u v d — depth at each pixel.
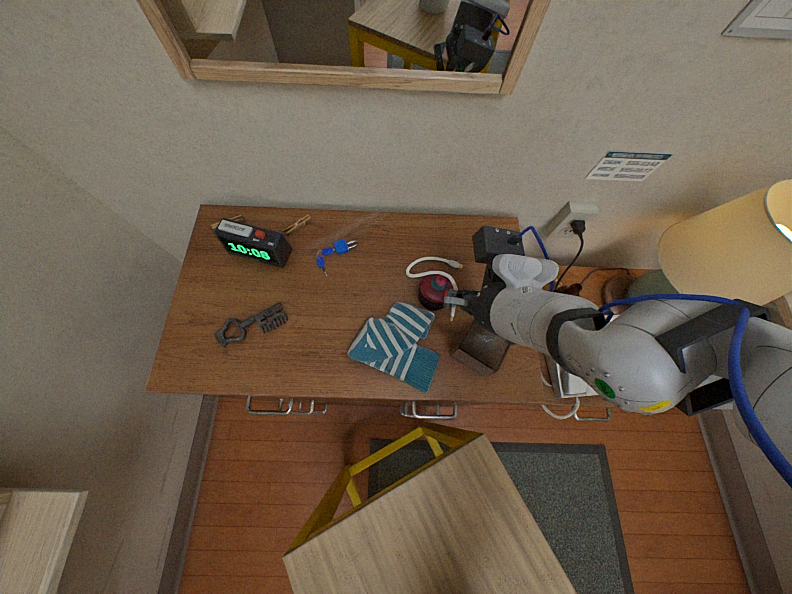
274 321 0.630
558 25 0.405
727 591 1.164
